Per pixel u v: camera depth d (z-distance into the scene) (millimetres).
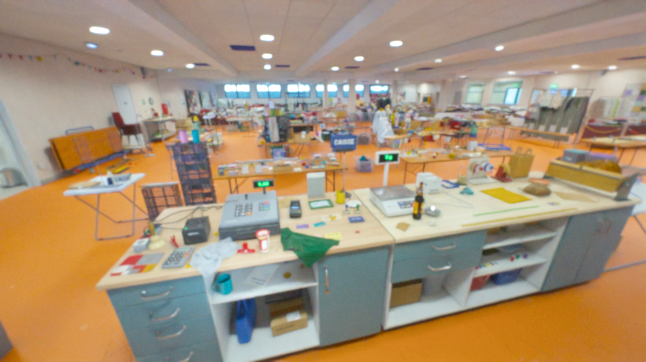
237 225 1373
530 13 3535
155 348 1277
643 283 2204
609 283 2207
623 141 4765
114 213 3625
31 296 2119
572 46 5766
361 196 1984
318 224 1557
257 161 3581
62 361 1594
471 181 2274
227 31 4365
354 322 1582
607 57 7941
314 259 1293
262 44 5484
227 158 6794
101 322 1868
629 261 2493
